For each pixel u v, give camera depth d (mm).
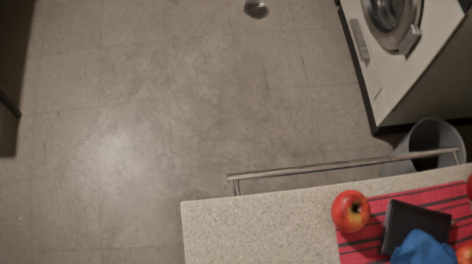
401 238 700
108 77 1851
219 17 1984
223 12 1996
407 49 1255
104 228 1602
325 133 1772
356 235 724
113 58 1888
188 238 721
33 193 1643
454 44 1059
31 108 1788
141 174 1689
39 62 1878
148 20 1971
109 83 1840
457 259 669
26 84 1833
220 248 715
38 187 1654
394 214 717
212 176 1693
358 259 708
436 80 1275
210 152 1730
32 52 1900
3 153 1704
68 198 1641
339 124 1789
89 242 1578
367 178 1701
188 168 1703
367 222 733
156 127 1766
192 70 1871
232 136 1758
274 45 1930
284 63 1895
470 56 1130
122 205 1639
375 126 1708
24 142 1726
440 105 1486
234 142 1749
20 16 1986
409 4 1148
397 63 1377
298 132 1771
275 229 730
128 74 1858
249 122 1783
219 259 708
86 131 1752
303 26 1977
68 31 1945
